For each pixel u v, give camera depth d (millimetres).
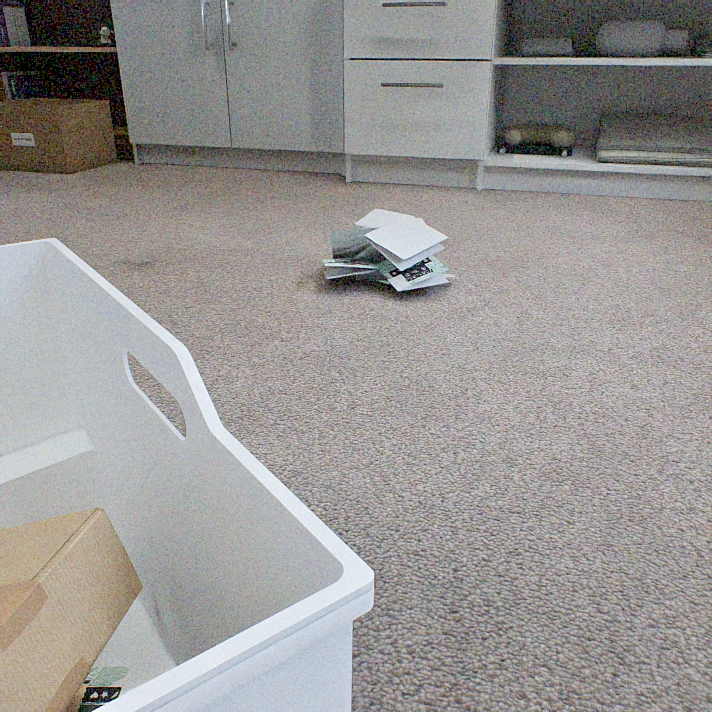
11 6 2794
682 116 2269
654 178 2066
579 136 2499
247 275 1390
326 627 225
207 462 336
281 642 214
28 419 562
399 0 2030
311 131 2399
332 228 1746
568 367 994
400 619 558
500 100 2417
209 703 211
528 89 2485
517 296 1274
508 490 720
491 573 607
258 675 220
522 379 959
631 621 557
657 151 2143
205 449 334
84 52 2975
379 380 956
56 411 574
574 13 2343
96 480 585
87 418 570
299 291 1300
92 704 454
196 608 423
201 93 2463
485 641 538
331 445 801
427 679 506
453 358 1023
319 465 763
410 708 484
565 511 688
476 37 2009
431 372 979
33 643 273
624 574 606
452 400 902
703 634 545
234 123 2473
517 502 701
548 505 697
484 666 516
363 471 752
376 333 1111
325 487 725
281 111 2402
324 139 2397
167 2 2363
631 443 805
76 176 2430
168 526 432
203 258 1500
